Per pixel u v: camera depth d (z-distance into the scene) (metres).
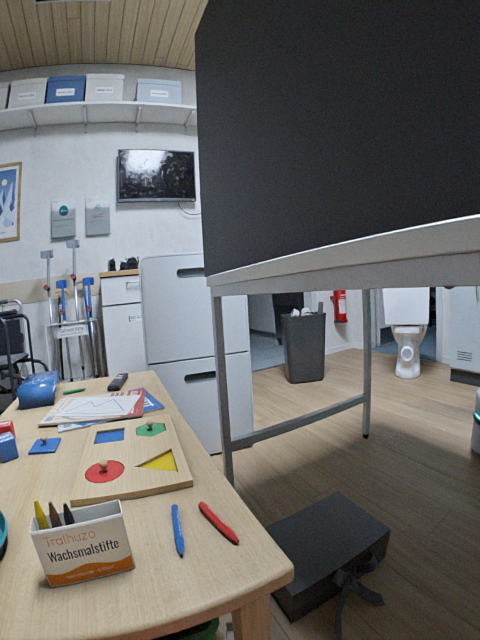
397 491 0.967
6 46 1.532
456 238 0.257
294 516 0.813
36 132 2.011
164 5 1.709
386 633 0.459
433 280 0.300
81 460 0.454
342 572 0.582
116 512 0.270
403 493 0.945
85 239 2.282
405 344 2.176
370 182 0.355
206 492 0.394
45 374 0.892
